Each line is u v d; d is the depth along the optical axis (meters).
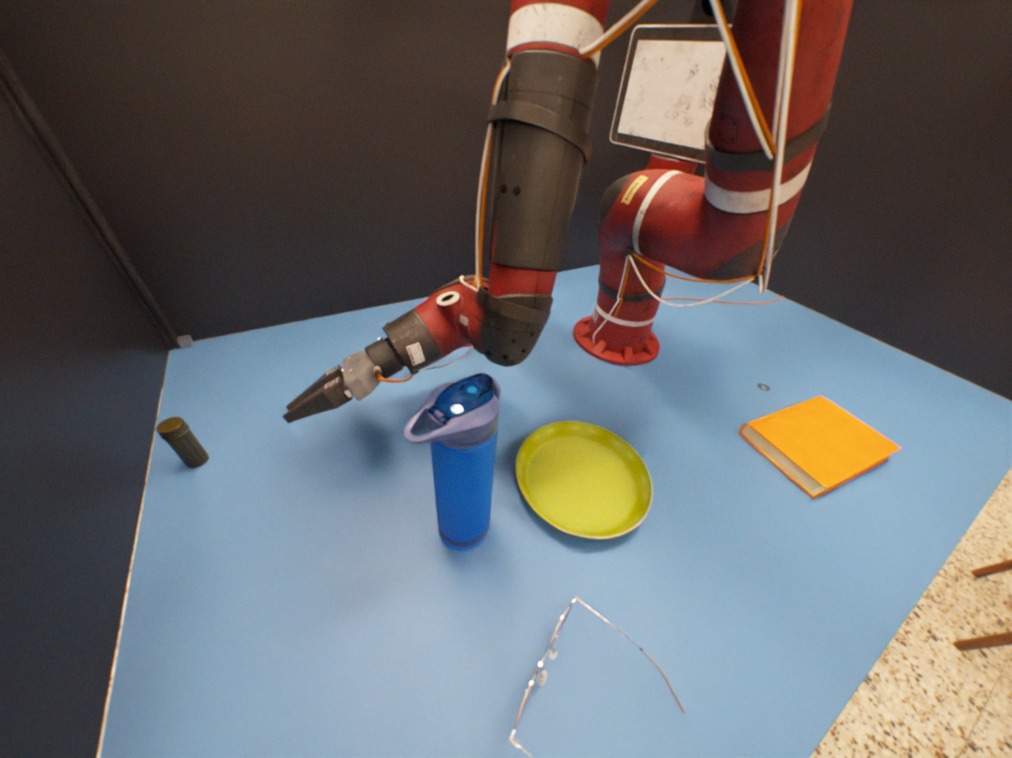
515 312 0.400
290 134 0.647
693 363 0.842
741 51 0.311
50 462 0.365
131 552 0.440
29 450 0.345
